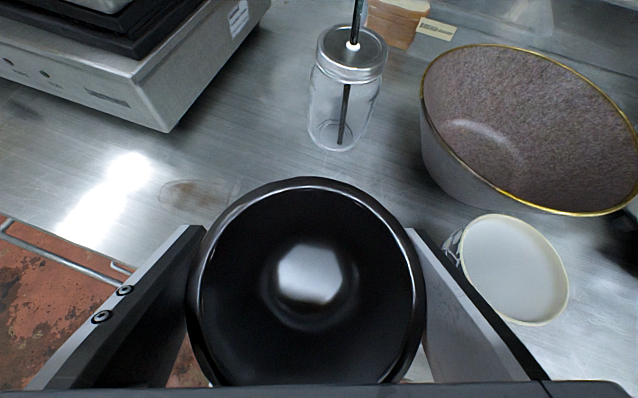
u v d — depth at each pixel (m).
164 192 0.314
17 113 0.346
